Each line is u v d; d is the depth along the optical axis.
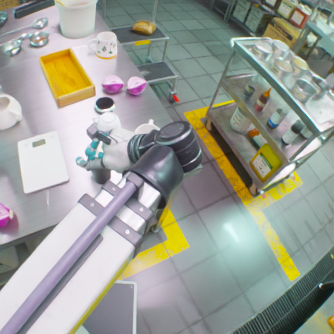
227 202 1.632
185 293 1.285
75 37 1.045
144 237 1.422
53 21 1.136
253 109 1.450
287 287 1.372
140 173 0.329
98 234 0.269
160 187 0.330
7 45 0.933
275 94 1.587
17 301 0.214
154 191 0.330
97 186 0.686
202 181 1.687
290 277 1.408
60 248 0.256
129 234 0.277
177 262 1.373
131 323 0.953
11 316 0.204
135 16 2.825
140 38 1.658
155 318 1.188
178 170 0.368
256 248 1.488
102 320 0.938
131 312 0.979
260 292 1.337
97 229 0.248
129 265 1.322
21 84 0.851
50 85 0.796
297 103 1.066
